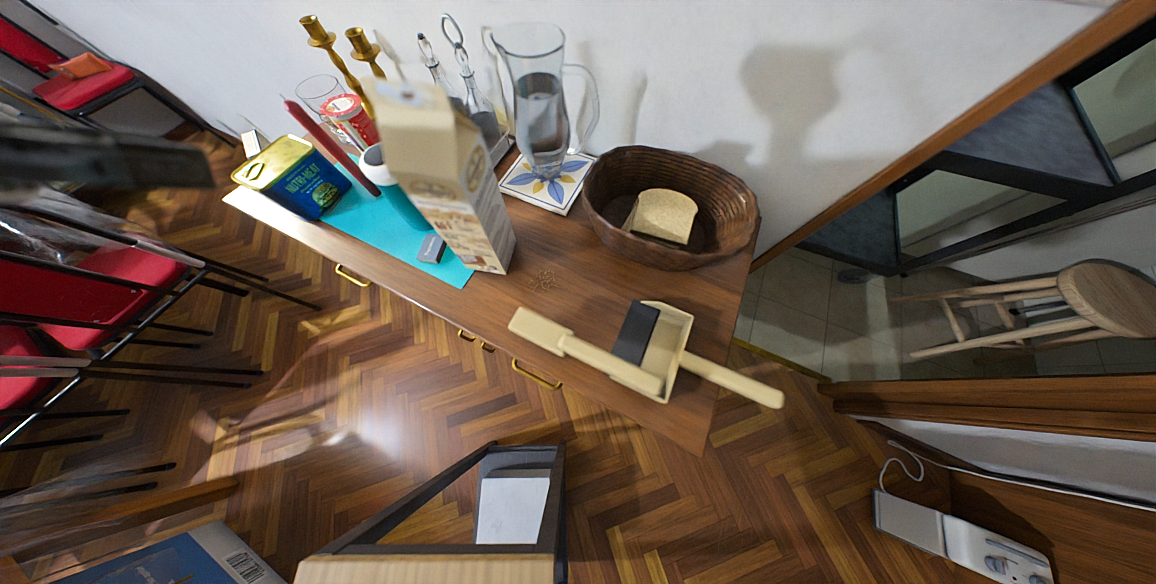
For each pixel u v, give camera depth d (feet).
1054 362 3.526
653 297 1.300
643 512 3.141
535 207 1.556
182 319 4.362
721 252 1.138
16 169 0.404
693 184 1.354
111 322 2.671
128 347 4.194
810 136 1.121
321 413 3.703
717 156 1.372
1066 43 0.685
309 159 1.405
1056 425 1.902
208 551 2.896
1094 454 1.983
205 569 2.745
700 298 1.290
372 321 4.240
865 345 3.843
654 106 1.304
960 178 3.693
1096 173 2.260
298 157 1.375
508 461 2.982
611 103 1.389
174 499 2.838
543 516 1.356
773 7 0.872
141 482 3.433
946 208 3.698
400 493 3.295
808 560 2.923
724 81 1.095
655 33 1.065
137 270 2.892
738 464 3.305
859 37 0.844
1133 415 1.658
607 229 1.175
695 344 1.201
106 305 2.533
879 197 4.143
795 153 1.200
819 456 3.311
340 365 3.969
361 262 1.438
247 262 4.783
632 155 1.348
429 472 3.375
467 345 4.031
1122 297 2.548
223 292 4.546
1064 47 0.688
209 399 3.829
